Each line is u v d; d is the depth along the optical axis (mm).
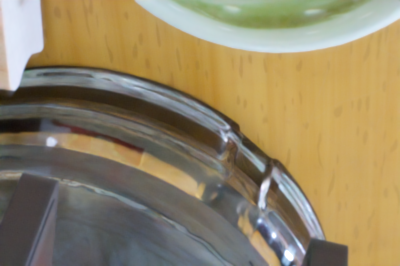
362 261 281
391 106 249
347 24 213
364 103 250
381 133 254
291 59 247
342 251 102
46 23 257
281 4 222
